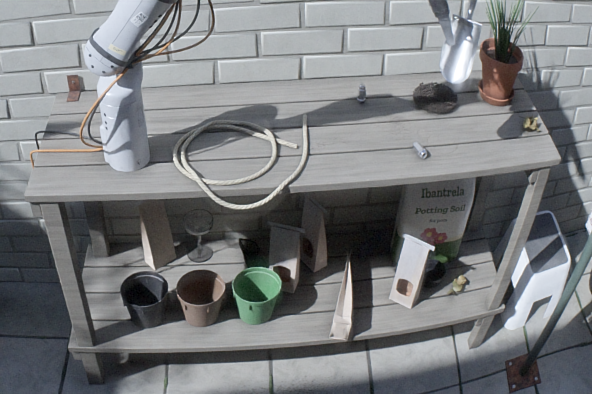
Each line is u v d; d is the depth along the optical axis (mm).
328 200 1892
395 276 1632
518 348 1541
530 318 1619
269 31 1629
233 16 1619
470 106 1455
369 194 1864
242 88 1686
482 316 1530
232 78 1713
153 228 1912
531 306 1569
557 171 1710
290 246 1701
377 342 1781
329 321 1672
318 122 1516
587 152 1648
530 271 1554
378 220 1914
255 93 1658
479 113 1424
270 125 1537
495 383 1470
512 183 1764
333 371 1736
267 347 1662
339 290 1756
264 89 1667
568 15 1421
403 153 1366
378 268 1789
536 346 1365
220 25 1638
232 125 1544
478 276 1645
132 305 1709
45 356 1980
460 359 1614
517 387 1407
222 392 1762
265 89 1666
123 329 1787
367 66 1635
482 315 1528
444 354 1655
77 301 1648
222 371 1827
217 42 1663
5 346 2033
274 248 1730
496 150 1300
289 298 1773
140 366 1896
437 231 1666
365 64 1633
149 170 1471
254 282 1766
